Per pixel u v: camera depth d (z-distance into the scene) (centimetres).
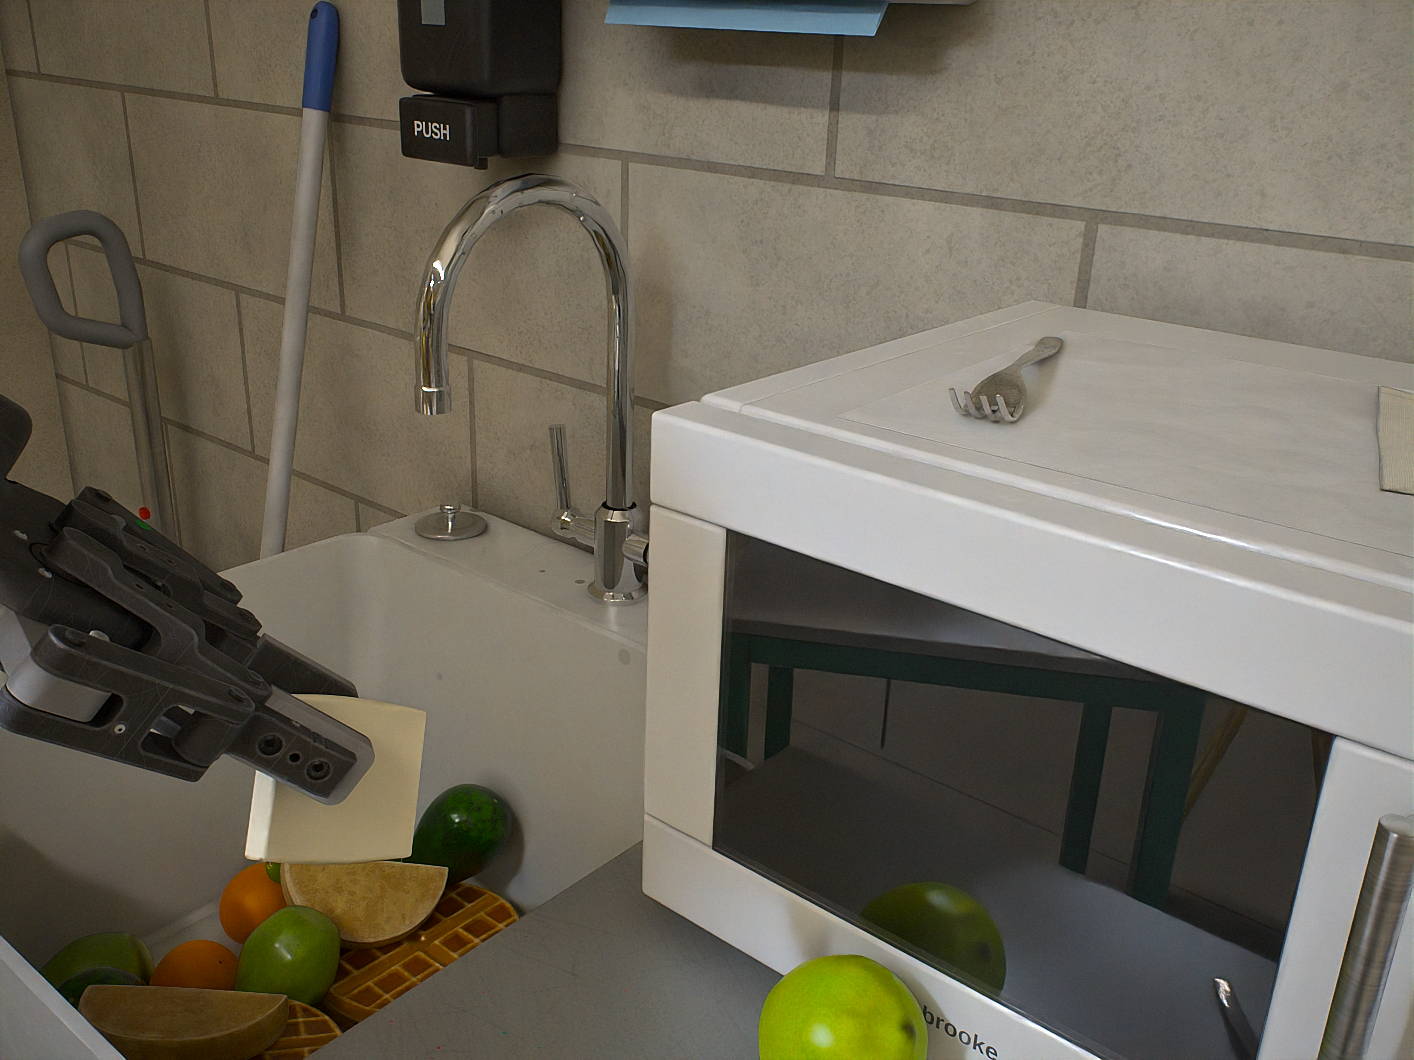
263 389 150.6
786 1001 52.5
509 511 127.2
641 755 104.4
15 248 176.8
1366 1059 42.6
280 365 130.0
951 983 53.3
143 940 113.7
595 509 119.0
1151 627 43.4
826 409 56.4
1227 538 44.1
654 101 101.9
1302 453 52.8
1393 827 35.9
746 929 60.6
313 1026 94.5
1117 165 79.8
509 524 125.8
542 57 104.5
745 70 95.6
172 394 164.8
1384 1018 41.8
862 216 92.4
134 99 151.8
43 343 182.9
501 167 115.1
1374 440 54.8
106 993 90.5
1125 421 56.2
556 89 107.3
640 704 103.2
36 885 105.4
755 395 58.0
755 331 101.4
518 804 116.3
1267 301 76.2
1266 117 73.7
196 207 149.4
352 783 38.5
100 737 31.8
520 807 116.2
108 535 36.9
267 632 117.0
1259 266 76.0
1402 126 69.6
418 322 87.4
